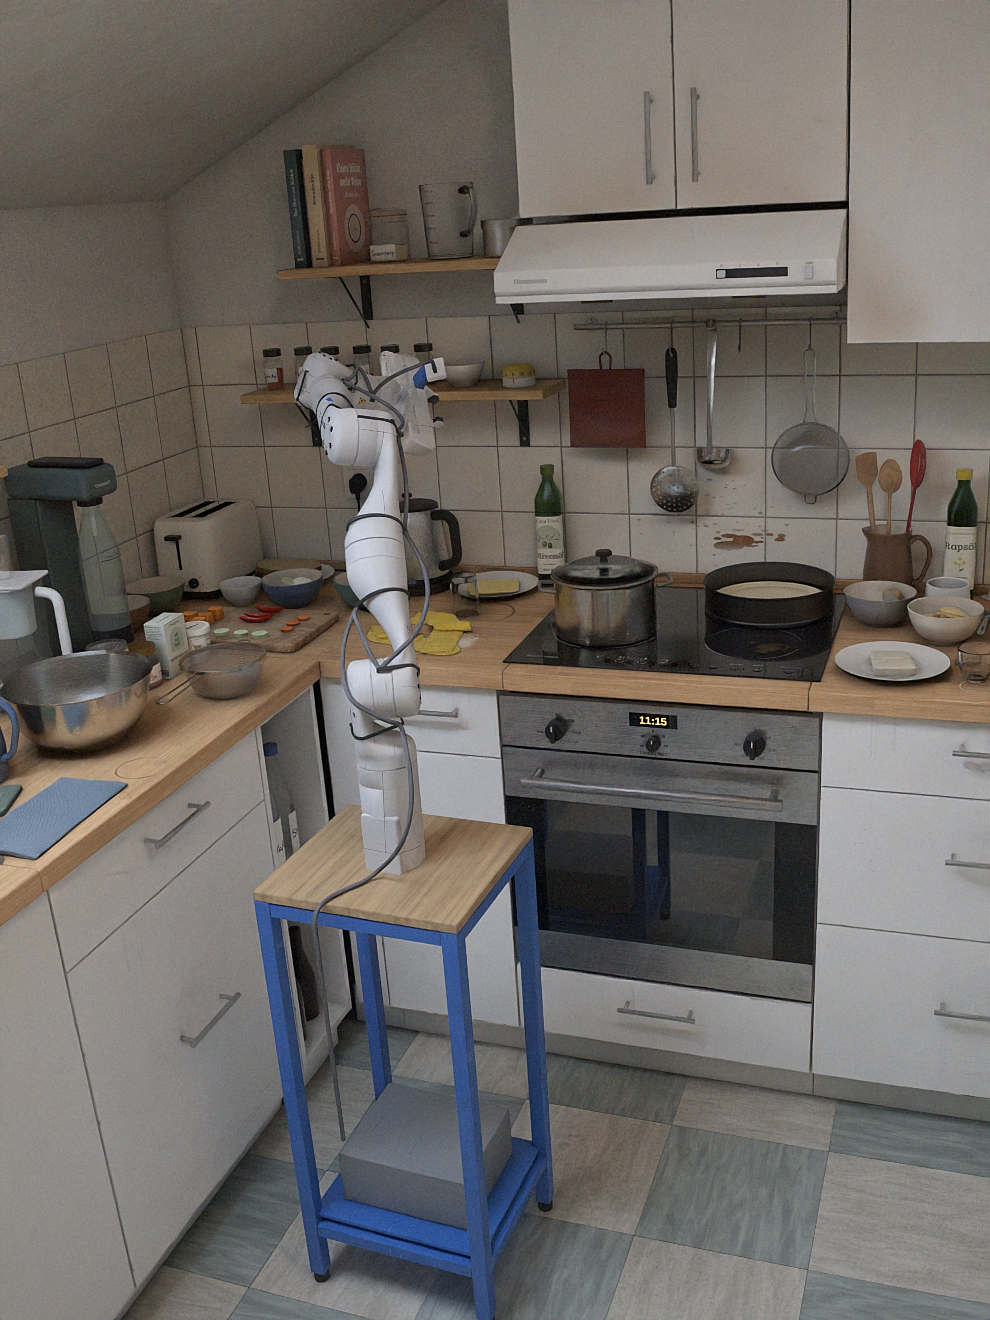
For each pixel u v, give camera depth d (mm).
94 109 2239
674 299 2673
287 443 3090
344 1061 2793
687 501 2737
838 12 2105
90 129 2320
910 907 2307
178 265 3034
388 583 1935
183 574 2961
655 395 2750
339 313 2938
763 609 2504
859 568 2727
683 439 2762
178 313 3073
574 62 2275
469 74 2656
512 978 2663
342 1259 2255
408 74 2698
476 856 2010
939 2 2049
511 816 2529
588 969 2591
